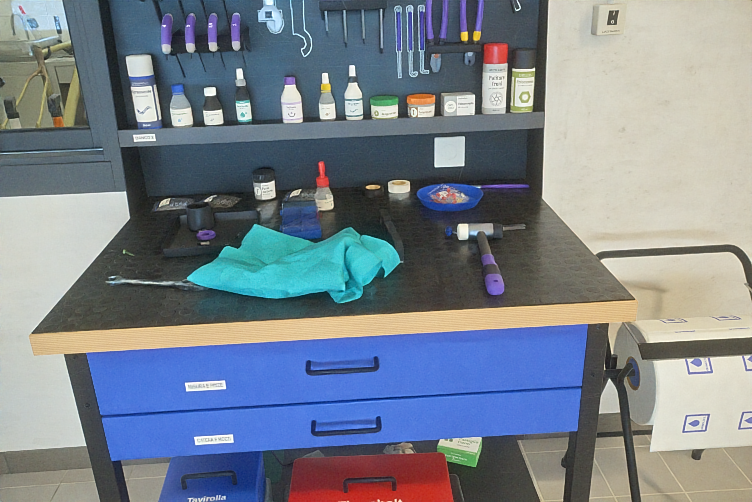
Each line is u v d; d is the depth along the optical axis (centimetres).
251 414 120.7
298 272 114.8
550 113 176.7
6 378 198.6
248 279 115.8
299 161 174.7
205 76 161.3
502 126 160.6
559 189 185.1
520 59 156.9
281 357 116.4
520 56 156.6
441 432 124.6
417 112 159.5
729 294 201.2
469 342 117.4
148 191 175.6
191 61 160.0
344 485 148.7
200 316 112.2
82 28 162.1
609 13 162.7
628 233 191.5
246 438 122.7
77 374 116.0
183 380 117.1
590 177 184.3
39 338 109.0
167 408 119.2
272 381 118.2
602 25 164.4
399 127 159.3
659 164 183.9
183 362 115.7
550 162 182.0
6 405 202.2
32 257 184.4
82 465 211.2
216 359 115.9
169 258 136.2
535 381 121.3
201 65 160.4
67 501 198.6
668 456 207.8
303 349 116.0
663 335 153.0
